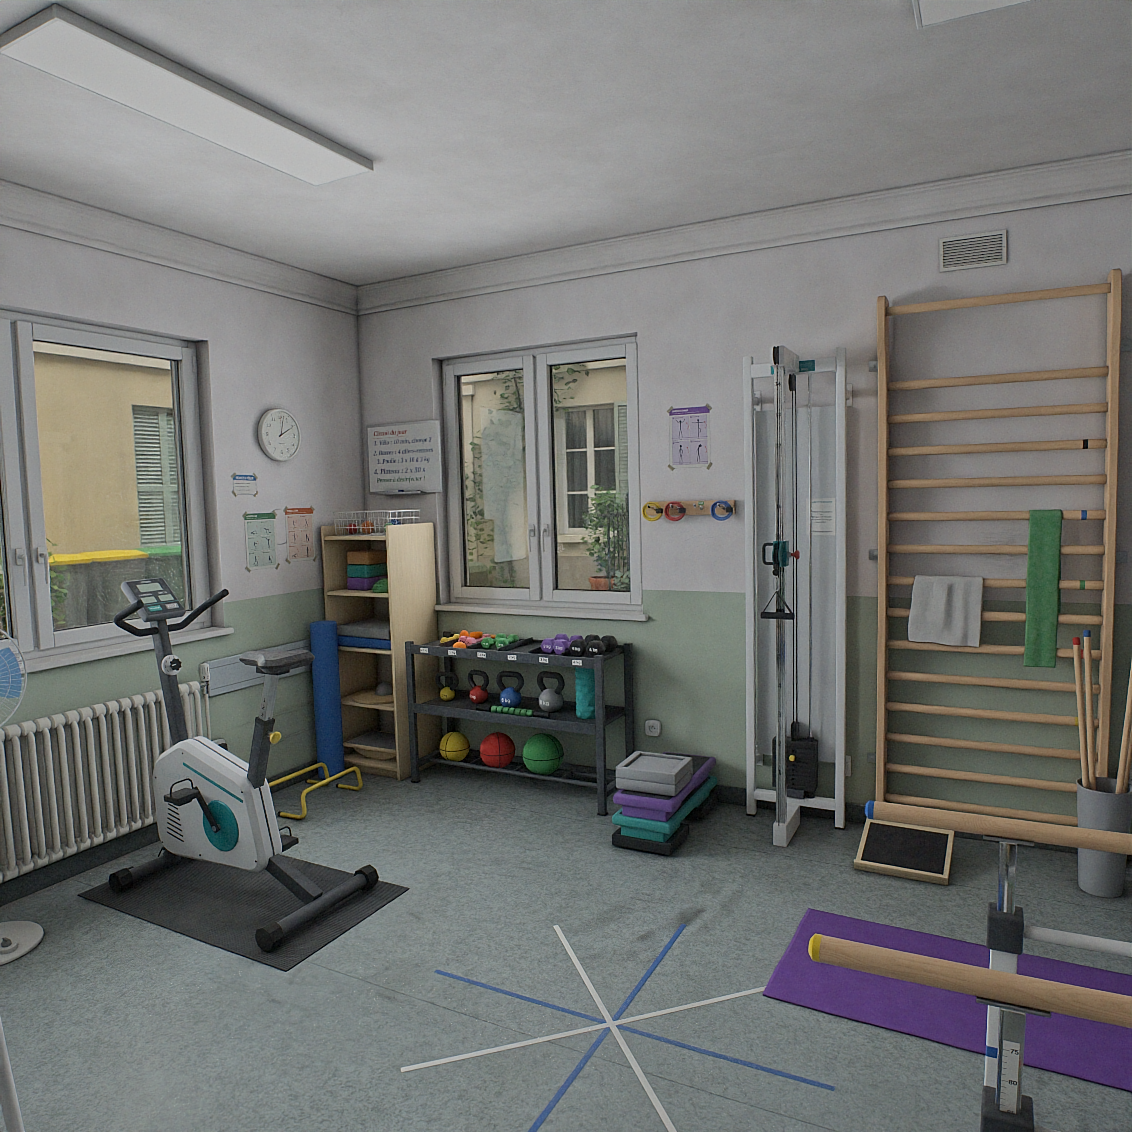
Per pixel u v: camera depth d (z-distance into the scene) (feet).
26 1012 8.142
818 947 4.228
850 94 8.491
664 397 13.449
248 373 13.925
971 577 11.269
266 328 14.250
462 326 15.156
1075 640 9.835
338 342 15.833
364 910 10.194
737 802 13.415
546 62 7.745
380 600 16.546
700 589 13.444
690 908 10.085
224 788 10.400
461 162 10.050
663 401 13.463
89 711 11.173
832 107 8.784
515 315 14.615
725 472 13.081
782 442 11.328
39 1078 7.162
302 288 14.851
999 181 10.736
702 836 12.227
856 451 12.125
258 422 14.140
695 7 6.891
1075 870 10.677
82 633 11.643
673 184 10.957
